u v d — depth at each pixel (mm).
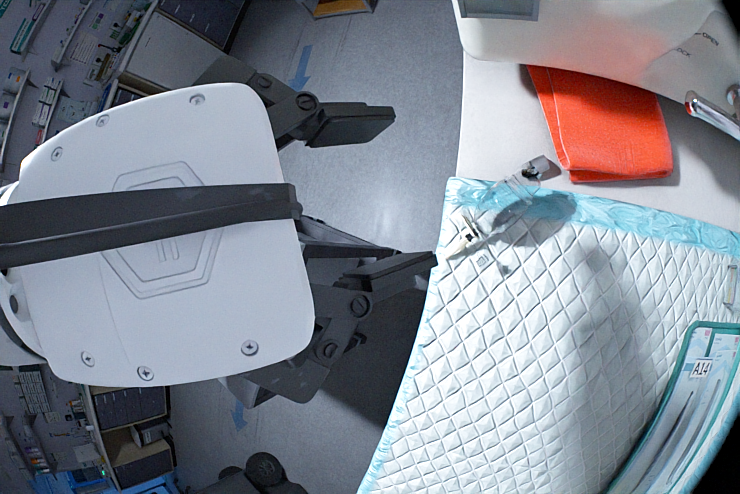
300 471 1290
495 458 187
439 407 233
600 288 168
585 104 171
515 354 205
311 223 1182
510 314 214
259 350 75
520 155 224
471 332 231
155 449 1892
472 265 240
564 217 196
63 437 1298
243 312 75
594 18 82
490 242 233
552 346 186
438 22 1157
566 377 171
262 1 2019
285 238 82
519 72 225
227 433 1650
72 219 53
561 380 173
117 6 1436
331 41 1512
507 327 213
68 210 52
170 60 1634
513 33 144
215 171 77
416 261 116
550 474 145
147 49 1446
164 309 66
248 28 2037
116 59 1439
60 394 1419
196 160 75
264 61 1822
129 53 1332
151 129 71
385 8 1333
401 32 1267
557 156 194
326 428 1246
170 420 2136
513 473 170
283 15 1809
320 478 1215
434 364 245
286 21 1774
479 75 249
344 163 1368
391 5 1314
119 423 1558
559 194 200
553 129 194
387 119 122
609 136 157
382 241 1224
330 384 1270
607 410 132
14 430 787
